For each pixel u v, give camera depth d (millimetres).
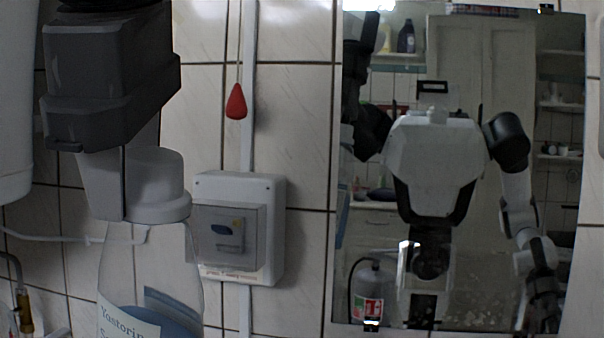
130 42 253
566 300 642
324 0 689
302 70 706
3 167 602
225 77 734
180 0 739
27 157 678
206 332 779
